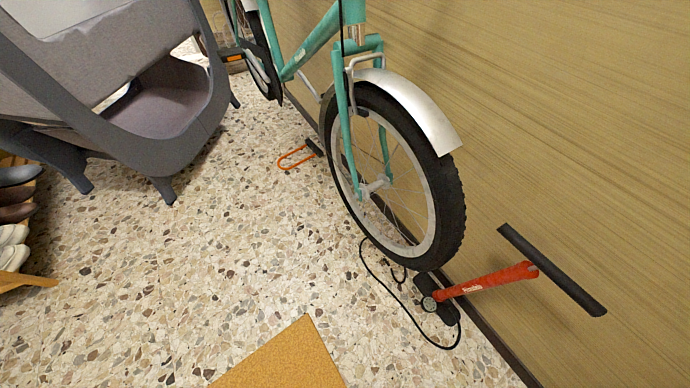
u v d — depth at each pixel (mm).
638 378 446
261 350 766
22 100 629
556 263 485
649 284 366
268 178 1224
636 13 266
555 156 399
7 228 800
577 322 504
